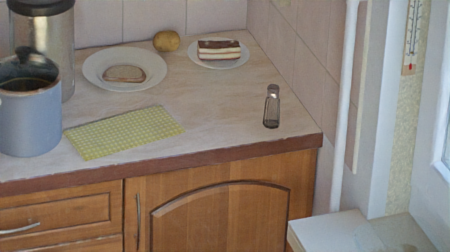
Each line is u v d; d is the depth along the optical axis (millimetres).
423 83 2424
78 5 3043
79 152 2619
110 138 2683
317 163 2845
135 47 3065
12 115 2545
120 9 3095
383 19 2393
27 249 2624
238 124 2787
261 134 2752
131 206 2680
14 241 2599
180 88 2932
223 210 2786
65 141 2669
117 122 2746
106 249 2703
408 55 2420
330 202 2627
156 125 2747
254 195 2802
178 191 2713
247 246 2859
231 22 3242
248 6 3233
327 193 2797
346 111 2524
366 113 2525
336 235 2510
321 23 2714
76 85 2914
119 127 2728
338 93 2653
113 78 2925
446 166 2400
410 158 2549
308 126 2799
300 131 2775
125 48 3059
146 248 2745
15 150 2581
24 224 2591
